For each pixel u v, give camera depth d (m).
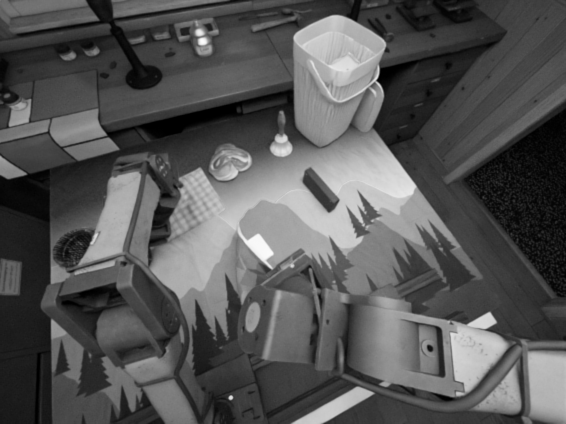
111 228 0.265
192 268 0.616
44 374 0.851
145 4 1.001
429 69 1.237
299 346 0.185
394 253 0.652
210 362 0.529
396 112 1.490
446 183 1.821
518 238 1.655
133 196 0.300
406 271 0.632
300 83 0.623
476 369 0.149
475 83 1.401
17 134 0.768
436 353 0.160
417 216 0.703
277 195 0.716
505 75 1.248
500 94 1.299
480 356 0.152
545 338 1.389
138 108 0.842
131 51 0.807
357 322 0.179
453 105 1.574
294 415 0.471
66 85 0.877
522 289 1.506
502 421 1.216
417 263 0.642
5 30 0.917
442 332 0.159
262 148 0.790
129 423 0.461
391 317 0.165
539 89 1.138
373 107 0.713
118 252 0.240
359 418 1.201
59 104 0.836
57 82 0.883
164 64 0.949
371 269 0.631
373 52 0.597
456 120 1.589
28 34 0.950
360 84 0.589
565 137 2.085
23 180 1.045
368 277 0.622
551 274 1.554
